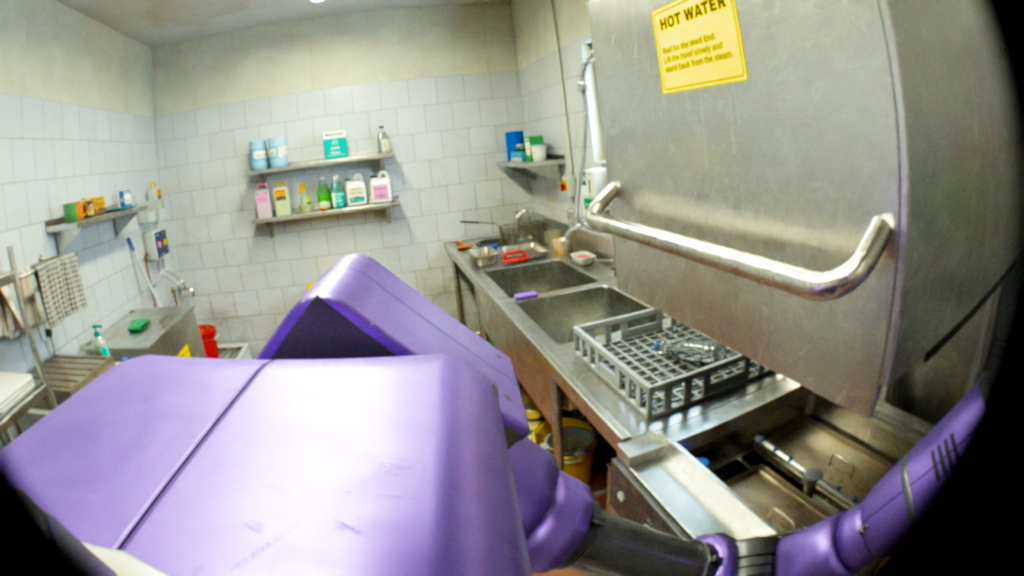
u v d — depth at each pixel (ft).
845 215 1.329
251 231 11.574
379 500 0.378
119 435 0.433
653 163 2.595
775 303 1.721
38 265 4.864
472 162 12.536
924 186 1.064
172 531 0.291
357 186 11.518
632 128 2.768
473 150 12.518
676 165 2.377
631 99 2.727
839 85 1.279
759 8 1.586
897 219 1.096
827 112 1.358
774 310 1.728
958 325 1.257
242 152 11.386
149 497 0.331
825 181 1.413
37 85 5.468
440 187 12.428
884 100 1.096
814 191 1.474
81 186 7.013
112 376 0.598
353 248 12.118
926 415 2.302
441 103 12.272
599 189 8.392
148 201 9.780
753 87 1.726
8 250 3.269
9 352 4.046
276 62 11.386
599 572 1.192
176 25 9.446
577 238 10.001
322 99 11.690
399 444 0.477
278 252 11.750
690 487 2.784
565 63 9.571
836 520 1.126
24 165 5.128
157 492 0.343
